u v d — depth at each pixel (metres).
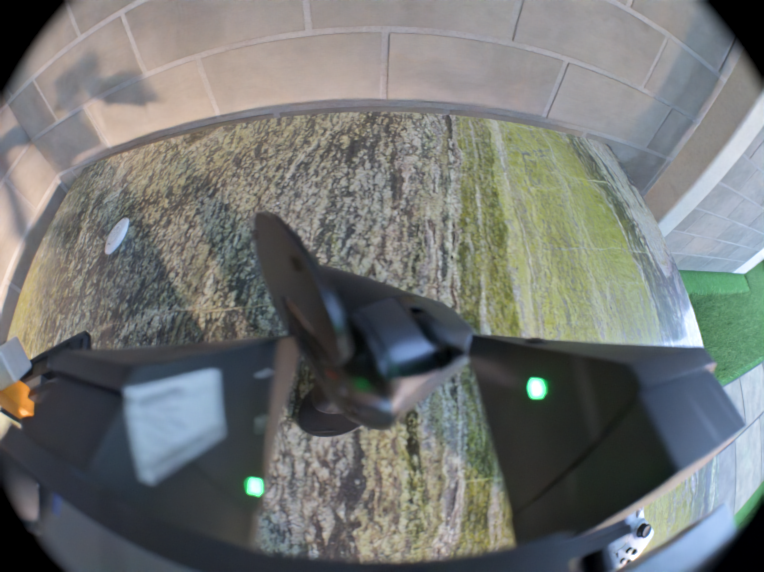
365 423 0.109
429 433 0.291
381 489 0.263
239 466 0.062
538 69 0.505
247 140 0.504
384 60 0.519
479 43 0.469
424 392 0.111
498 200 0.439
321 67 0.523
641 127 0.580
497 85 0.560
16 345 0.088
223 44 0.428
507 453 0.077
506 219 0.422
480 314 0.353
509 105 0.607
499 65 0.512
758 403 0.894
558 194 0.456
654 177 0.746
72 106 0.402
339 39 0.466
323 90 0.577
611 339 0.338
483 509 0.251
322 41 0.466
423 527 0.244
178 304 0.347
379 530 0.242
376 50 0.495
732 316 1.197
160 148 0.515
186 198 0.435
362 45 0.483
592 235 0.419
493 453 0.280
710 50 0.266
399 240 0.398
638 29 0.330
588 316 0.354
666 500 0.224
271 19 0.402
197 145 0.507
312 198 0.430
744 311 1.214
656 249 0.417
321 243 0.393
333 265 0.378
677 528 0.196
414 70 0.539
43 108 0.349
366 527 0.243
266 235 0.116
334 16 0.418
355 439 0.287
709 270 1.375
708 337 1.138
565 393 0.052
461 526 0.243
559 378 0.055
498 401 0.089
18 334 0.296
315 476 0.267
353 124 0.522
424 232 0.405
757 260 1.192
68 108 0.400
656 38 0.328
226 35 0.411
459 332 0.130
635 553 0.166
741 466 0.724
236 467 0.060
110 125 0.514
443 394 0.310
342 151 0.482
